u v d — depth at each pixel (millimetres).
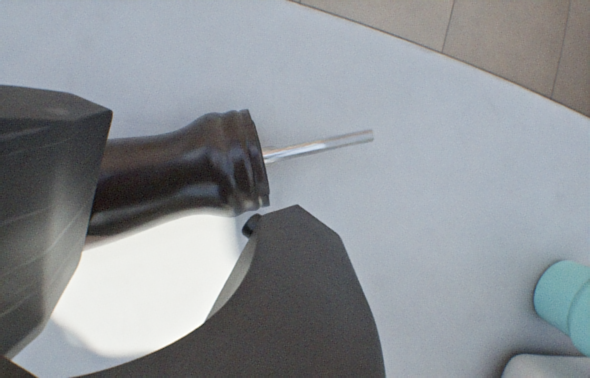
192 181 116
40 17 132
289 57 153
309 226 77
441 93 168
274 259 52
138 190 114
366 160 167
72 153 68
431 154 172
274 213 71
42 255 73
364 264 175
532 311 200
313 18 152
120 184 111
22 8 130
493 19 993
